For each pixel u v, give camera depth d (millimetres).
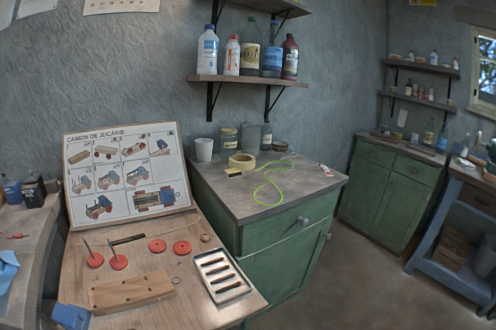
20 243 201
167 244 477
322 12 963
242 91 870
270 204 539
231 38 648
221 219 605
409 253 1247
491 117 742
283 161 846
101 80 540
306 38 964
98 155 516
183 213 619
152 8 542
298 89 1045
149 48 600
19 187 321
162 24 590
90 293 245
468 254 812
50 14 314
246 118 927
